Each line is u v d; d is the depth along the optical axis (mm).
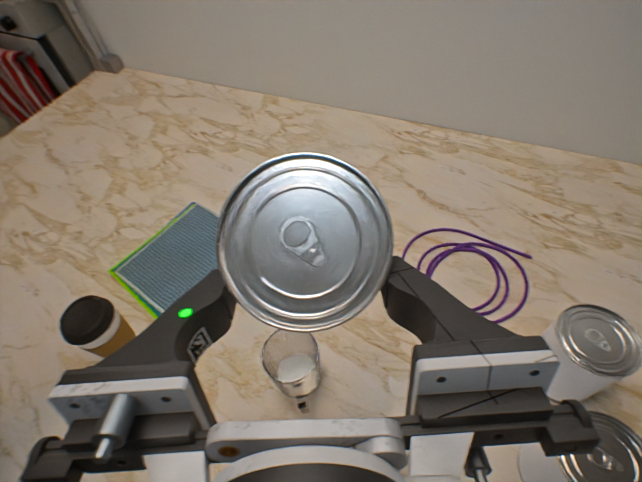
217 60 910
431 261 594
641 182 658
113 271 637
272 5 745
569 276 564
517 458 432
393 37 694
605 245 590
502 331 137
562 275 566
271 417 483
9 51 1221
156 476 113
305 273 172
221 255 176
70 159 841
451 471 109
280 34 786
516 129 729
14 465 477
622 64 580
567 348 397
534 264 581
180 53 943
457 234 627
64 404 119
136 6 889
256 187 176
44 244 696
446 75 706
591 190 657
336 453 93
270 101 906
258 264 175
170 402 120
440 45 670
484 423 118
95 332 464
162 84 998
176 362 124
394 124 813
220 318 170
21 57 1222
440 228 631
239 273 175
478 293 560
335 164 173
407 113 803
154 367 123
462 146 753
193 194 740
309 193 173
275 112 878
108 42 1022
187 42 907
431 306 151
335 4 692
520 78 656
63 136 896
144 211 724
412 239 622
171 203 730
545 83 645
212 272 182
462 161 728
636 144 659
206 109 910
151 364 124
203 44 891
